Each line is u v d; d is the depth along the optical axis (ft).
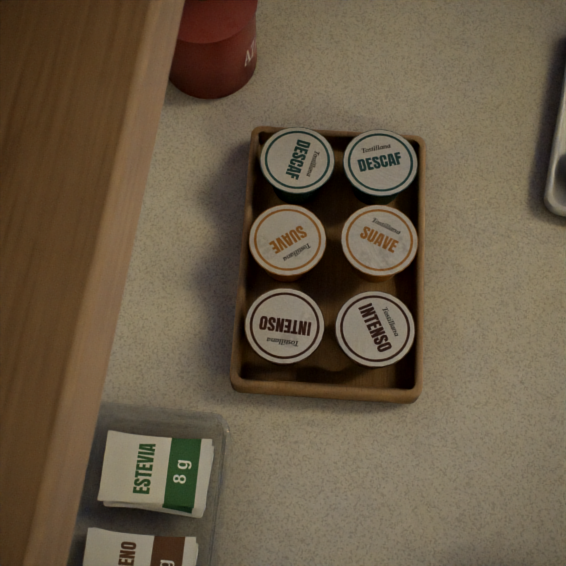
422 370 2.123
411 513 2.076
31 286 0.564
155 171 2.376
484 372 2.192
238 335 2.146
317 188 2.209
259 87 2.465
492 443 2.133
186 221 2.327
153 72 0.648
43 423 0.534
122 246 0.621
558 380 2.186
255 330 2.082
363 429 2.143
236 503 2.083
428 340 2.219
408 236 2.165
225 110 2.440
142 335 2.221
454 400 2.168
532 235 2.317
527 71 2.486
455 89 2.466
